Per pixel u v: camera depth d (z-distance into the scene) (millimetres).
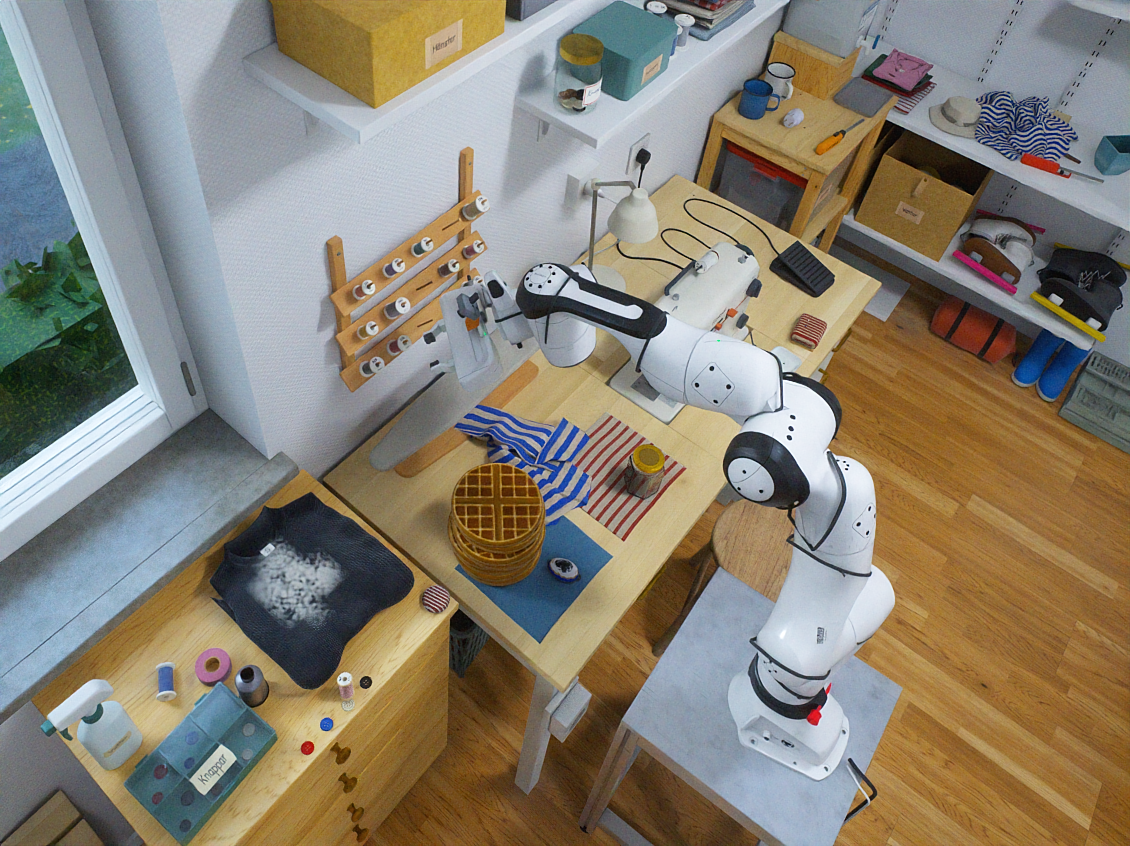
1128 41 2594
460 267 1765
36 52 1077
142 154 1262
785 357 2113
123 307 1416
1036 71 2782
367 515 1777
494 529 1600
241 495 1605
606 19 1709
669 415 1986
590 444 1920
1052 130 2637
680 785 2194
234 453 1663
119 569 1500
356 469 1846
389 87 1077
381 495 1809
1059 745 2308
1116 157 2532
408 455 1756
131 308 1409
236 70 1137
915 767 2251
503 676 2344
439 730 2024
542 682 1683
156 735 1406
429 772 2181
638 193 1746
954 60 2926
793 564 1309
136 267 1375
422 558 1723
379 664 1500
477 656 2375
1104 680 2430
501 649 2391
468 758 2207
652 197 2482
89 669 1466
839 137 2458
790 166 2488
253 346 1450
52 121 1167
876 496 2779
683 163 2600
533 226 2033
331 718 1439
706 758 1561
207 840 1313
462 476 1671
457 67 1147
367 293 1509
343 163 1394
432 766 2190
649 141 2316
